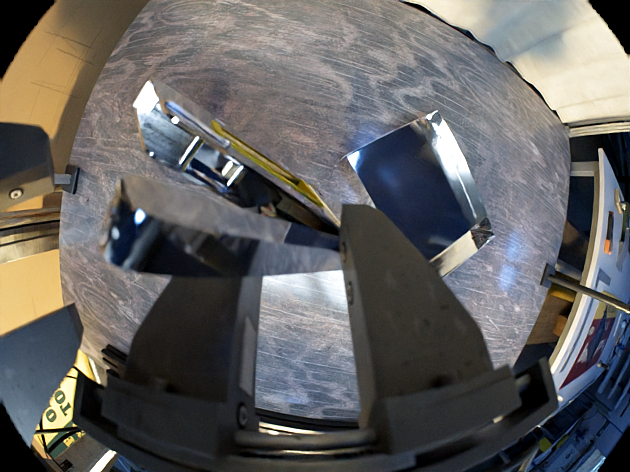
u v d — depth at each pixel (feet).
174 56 0.960
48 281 1.319
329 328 1.287
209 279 0.221
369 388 0.169
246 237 0.172
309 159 1.144
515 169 1.242
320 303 1.259
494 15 0.724
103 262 1.115
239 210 0.196
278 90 1.073
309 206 0.394
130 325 1.193
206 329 0.182
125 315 1.180
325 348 1.305
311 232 0.310
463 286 1.325
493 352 1.462
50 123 0.901
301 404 1.366
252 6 0.943
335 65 1.070
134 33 0.849
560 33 0.401
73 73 0.877
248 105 1.073
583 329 1.358
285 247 0.225
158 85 0.268
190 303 0.200
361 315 0.205
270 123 1.099
